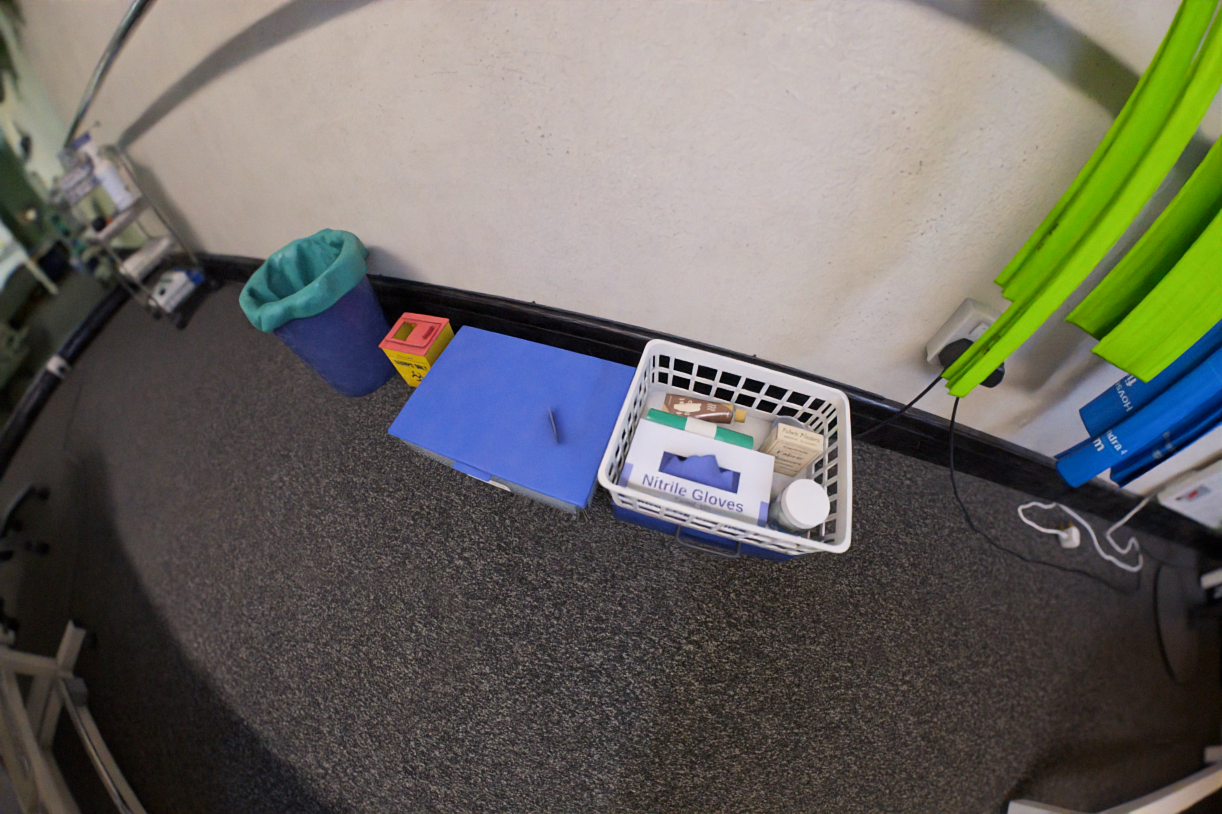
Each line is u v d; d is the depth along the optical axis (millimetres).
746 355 656
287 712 399
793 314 552
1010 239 306
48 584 361
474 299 753
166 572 491
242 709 382
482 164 497
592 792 386
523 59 349
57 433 660
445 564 576
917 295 433
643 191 469
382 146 500
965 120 240
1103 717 286
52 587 363
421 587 551
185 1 225
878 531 602
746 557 589
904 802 327
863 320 507
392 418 739
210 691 383
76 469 589
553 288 686
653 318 670
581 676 486
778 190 403
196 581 496
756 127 349
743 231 469
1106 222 142
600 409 603
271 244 843
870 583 549
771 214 433
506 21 310
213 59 346
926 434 610
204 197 726
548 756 416
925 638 482
